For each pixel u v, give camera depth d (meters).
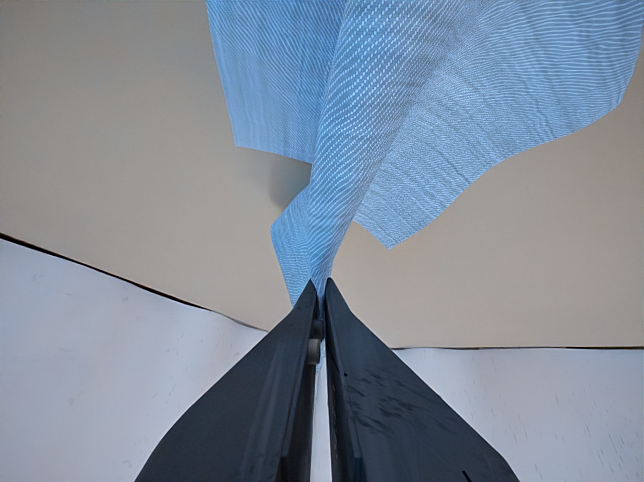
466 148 0.167
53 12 0.131
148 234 0.319
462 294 0.369
